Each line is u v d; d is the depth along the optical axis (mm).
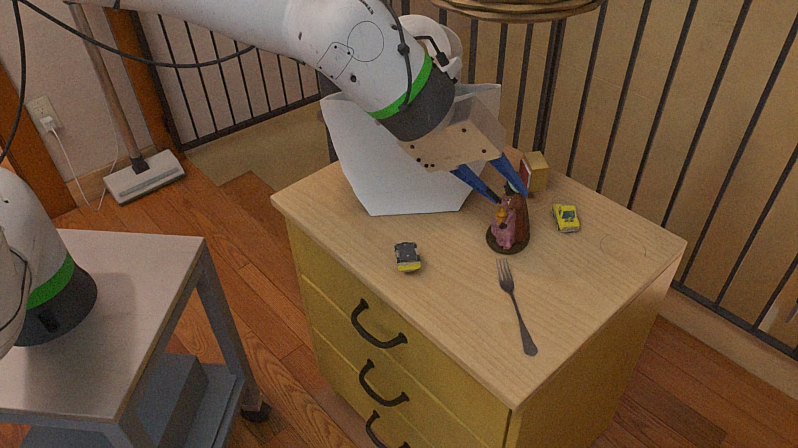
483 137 745
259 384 1515
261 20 706
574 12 597
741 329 1592
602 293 852
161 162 2105
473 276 883
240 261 1840
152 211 2029
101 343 877
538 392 763
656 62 2367
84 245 1033
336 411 1453
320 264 1058
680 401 1445
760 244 2403
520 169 1035
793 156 1215
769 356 1527
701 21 2158
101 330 895
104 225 1983
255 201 2363
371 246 936
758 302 2539
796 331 2468
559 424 948
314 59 662
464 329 812
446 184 976
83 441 1069
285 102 2339
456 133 752
